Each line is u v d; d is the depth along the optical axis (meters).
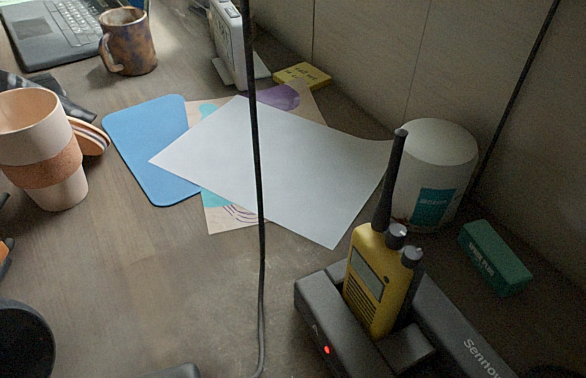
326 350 0.351
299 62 0.781
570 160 0.399
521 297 0.428
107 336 0.398
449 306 0.348
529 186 0.451
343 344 0.339
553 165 0.416
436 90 0.520
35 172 0.452
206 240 0.482
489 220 0.503
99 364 0.379
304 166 0.571
